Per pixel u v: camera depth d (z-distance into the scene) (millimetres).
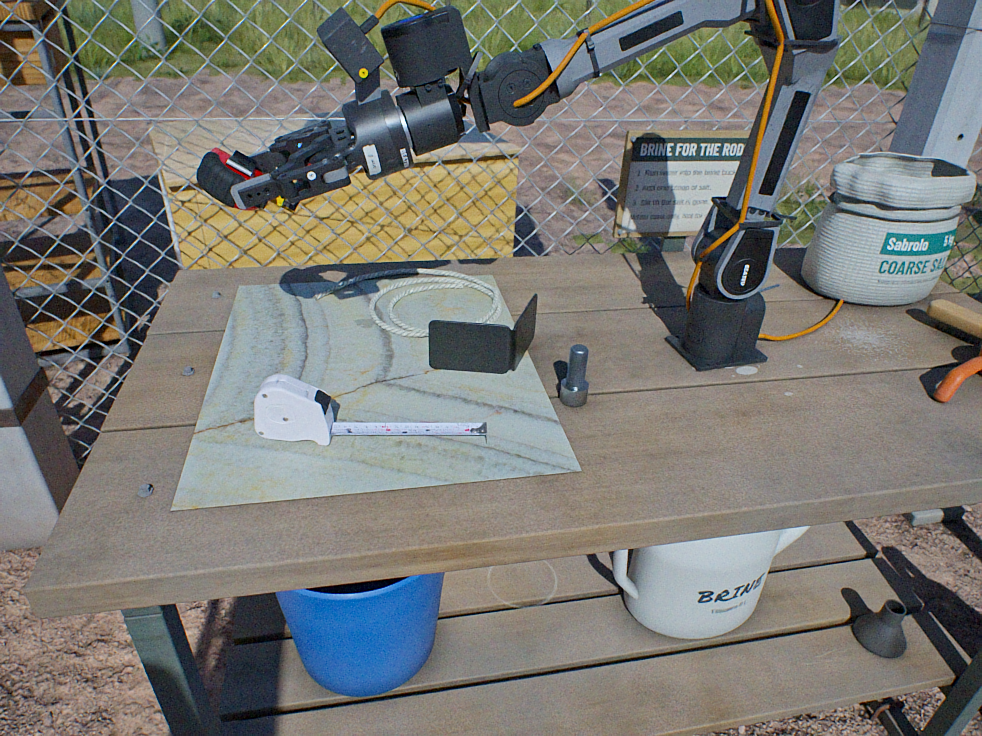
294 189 584
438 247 1863
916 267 927
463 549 553
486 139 1880
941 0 1271
